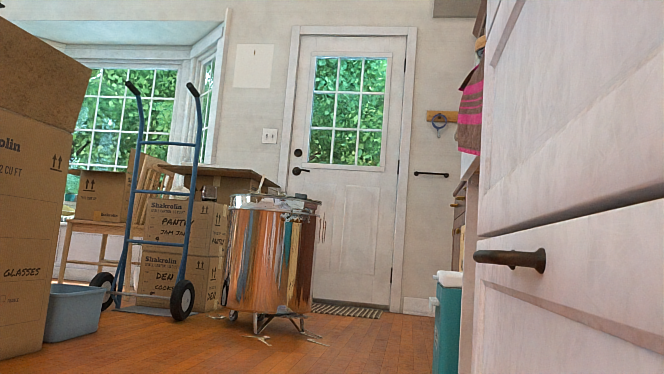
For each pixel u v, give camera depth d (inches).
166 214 111.57
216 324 93.81
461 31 145.28
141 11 163.12
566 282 11.43
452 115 141.67
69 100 64.60
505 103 22.41
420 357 78.60
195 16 159.73
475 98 34.89
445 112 142.10
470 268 52.23
